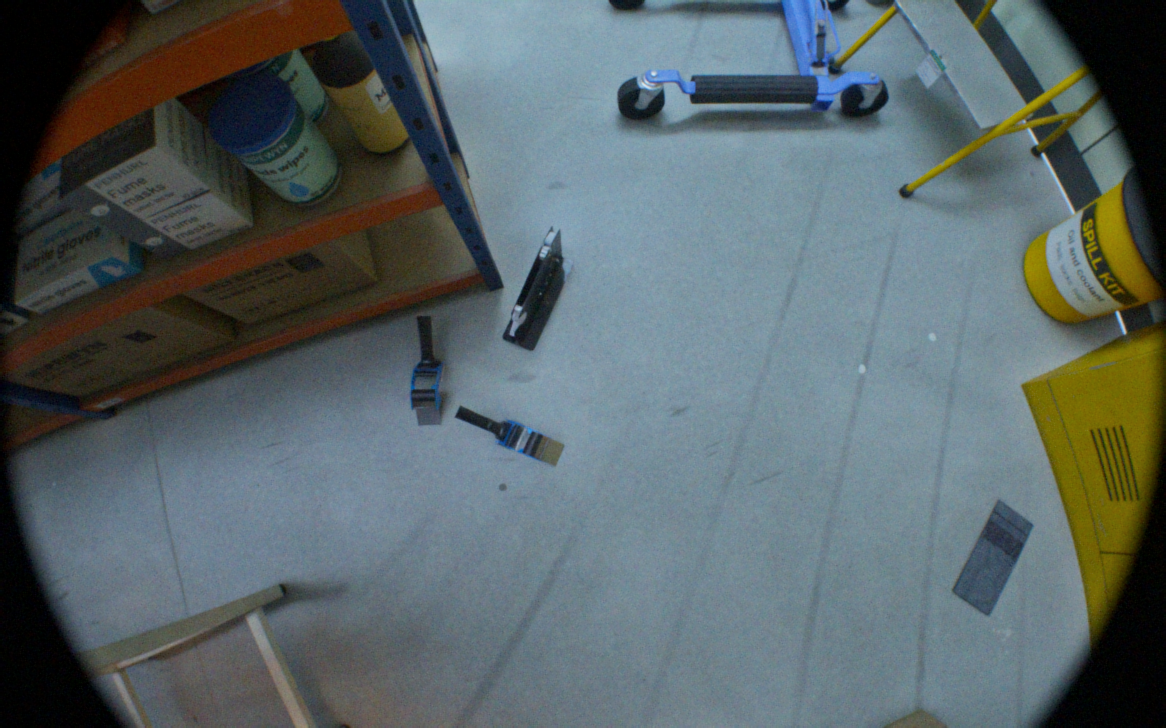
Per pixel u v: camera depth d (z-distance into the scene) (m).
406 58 0.516
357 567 1.105
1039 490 1.138
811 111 1.335
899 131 1.327
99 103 0.407
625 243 1.256
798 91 1.218
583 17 1.392
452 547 1.116
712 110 1.331
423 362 1.146
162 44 0.399
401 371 1.192
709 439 1.163
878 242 1.260
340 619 1.083
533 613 1.089
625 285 1.235
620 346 1.205
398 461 1.152
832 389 1.186
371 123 0.690
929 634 1.076
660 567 1.109
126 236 0.649
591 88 1.343
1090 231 1.003
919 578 1.101
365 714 1.042
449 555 1.112
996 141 1.328
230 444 1.156
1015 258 1.256
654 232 1.262
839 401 1.181
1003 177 1.305
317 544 1.114
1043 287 1.185
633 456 1.155
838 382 1.190
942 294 1.234
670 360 1.199
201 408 1.172
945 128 1.332
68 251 0.670
